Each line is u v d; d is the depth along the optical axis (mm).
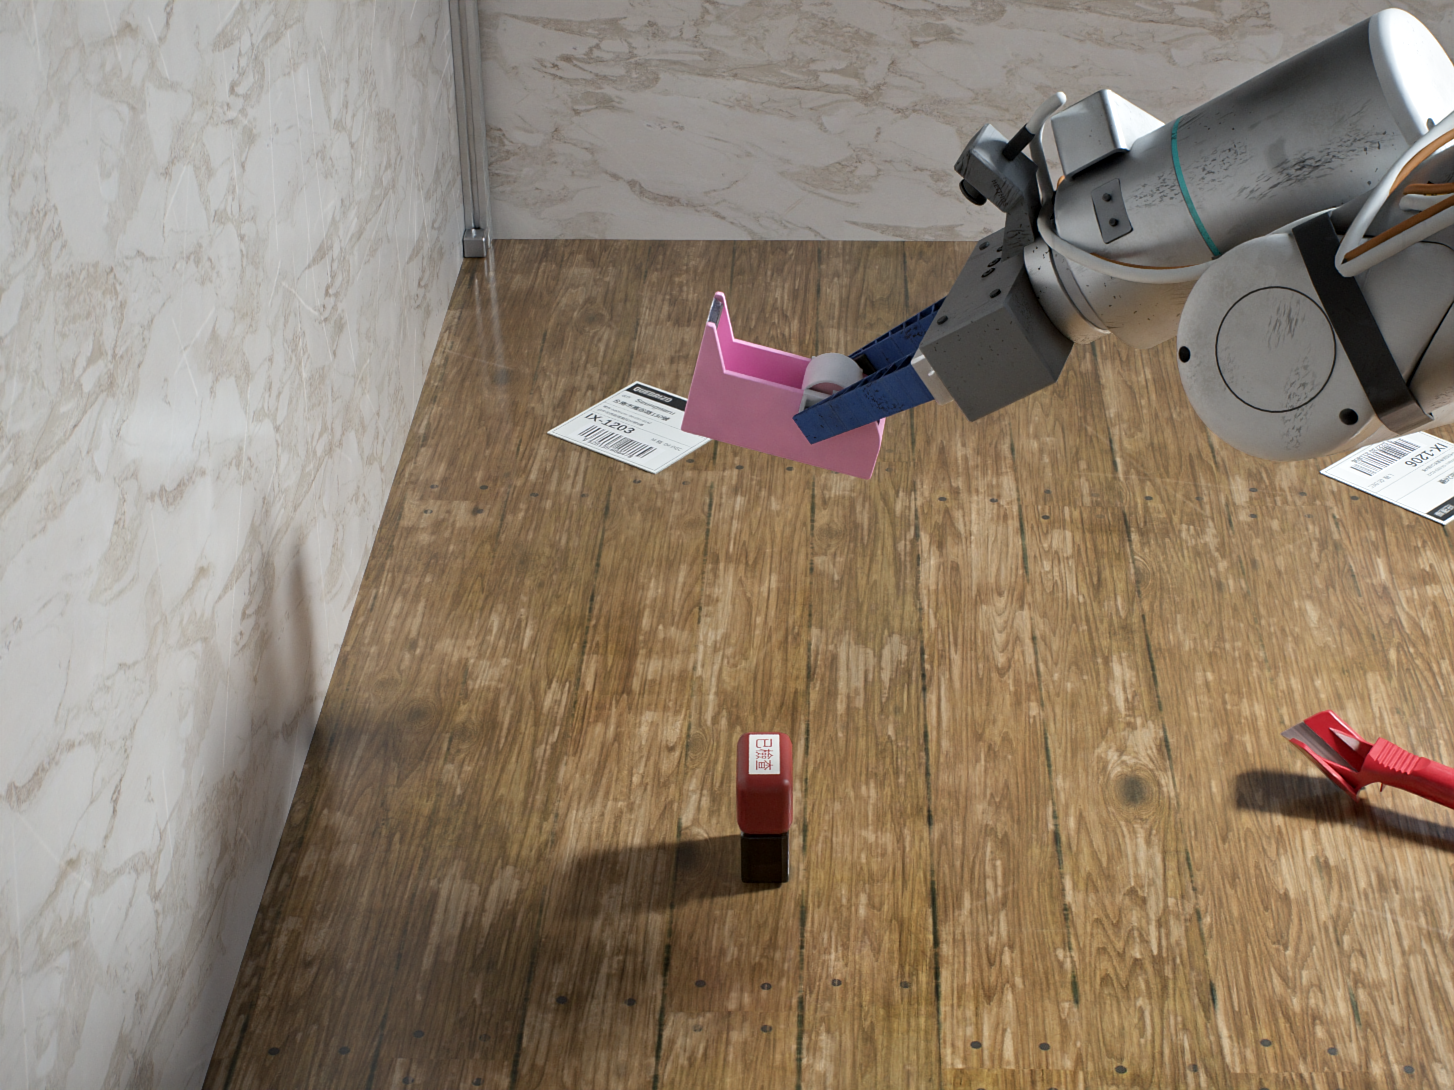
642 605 1611
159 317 1146
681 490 1737
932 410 1833
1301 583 1622
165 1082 1169
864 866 1378
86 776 1040
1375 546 1660
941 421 1818
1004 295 1271
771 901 1353
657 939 1328
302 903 1358
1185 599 1608
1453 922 1330
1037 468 1757
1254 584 1622
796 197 2076
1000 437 1796
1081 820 1411
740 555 1662
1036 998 1284
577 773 1456
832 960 1311
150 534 1134
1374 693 1514
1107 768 1453
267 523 1367
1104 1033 1261
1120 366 1889
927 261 2055
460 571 1650
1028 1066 1241
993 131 1297
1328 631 1573
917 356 1313
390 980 1303
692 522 1700
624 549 1671
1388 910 1340
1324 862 1375
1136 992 1287
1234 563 1644
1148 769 1451
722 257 2068
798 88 2028
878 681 1533
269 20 1361
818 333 1944
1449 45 1987
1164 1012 1273
